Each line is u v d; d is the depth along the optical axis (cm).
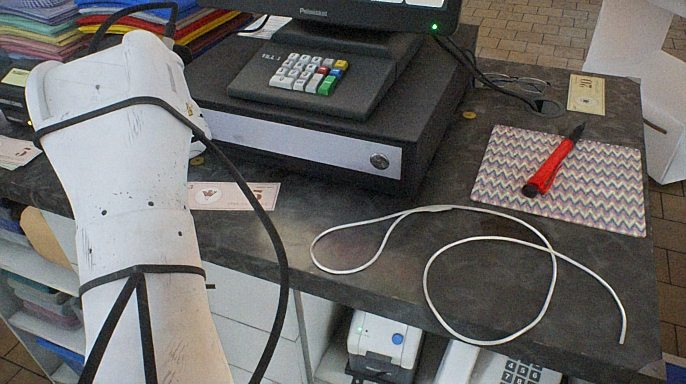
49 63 37.9
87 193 33.4
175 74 40.1
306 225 71.1
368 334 82.6
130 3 98.1
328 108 71.3
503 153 82.6
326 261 65.6
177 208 35.0
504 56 358.6
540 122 90.3
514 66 108.1
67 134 34.4
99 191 33.3
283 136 75.7
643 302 59.0
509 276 62.7
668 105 228.3
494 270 63.5
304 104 72.5
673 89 239.7
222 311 82.4
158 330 30.4
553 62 348.7
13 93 89.3
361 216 72.2
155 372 27.4
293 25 85.0
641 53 271.5
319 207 74.1
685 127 214.3
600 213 70.6
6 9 107.5
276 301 73.9
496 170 79.1
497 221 70.5
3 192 84.1
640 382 52.8
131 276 29.7
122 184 33.3
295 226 71.0
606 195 73.6
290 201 75.3
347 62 77.8
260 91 75.0
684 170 232.5
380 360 81.0
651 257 64.4
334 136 71.9
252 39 95.6
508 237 67.9
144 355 27.7
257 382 28.5
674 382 129.4
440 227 70.0
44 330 137.8
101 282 31.0
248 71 78.8
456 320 58.5
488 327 57.1
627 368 52.5
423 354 91.5
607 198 73.1
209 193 77.4
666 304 187.5
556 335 55.9
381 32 81.4
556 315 57.9
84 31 107.9
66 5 109.7
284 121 73.9
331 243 68.2
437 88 78.1
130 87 34.4
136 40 35.7
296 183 78.7
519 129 88.1
